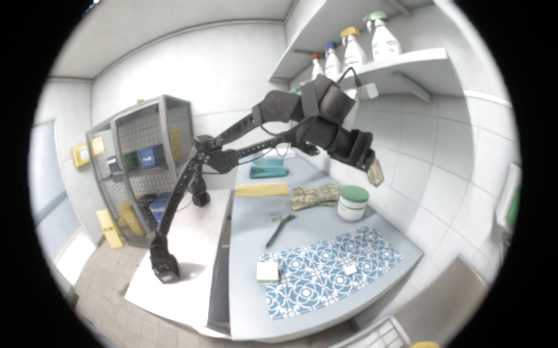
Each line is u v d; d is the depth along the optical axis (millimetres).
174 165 956
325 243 413
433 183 252
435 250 201
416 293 203
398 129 375
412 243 304
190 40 988
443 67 66
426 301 132
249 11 867
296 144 766
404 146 362
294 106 223
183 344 301
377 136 489
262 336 153
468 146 114
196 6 573
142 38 640
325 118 206
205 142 501
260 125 295
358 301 202
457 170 160
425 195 283
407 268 229
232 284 286
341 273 295
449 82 89
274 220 548
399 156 391
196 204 840
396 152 403
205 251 507
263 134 1597
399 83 188
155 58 941
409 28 141
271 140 619
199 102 1318
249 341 469
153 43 820
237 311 212
